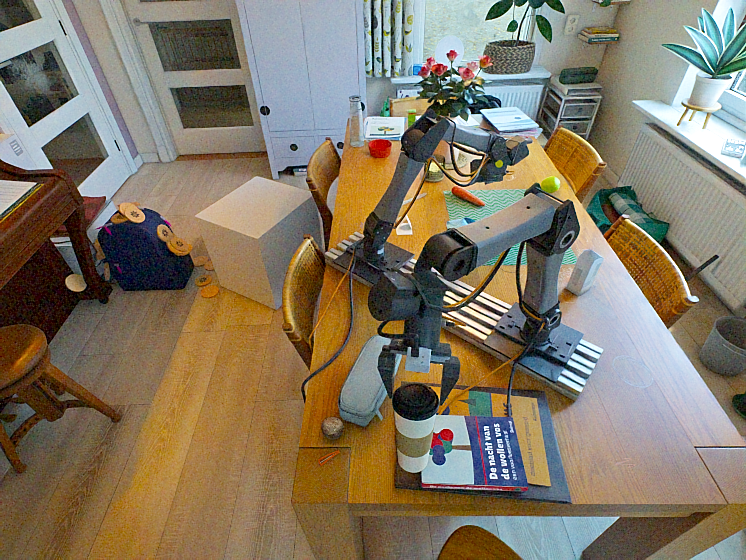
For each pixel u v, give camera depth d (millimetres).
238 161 3662
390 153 1973
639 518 1068
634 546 1091
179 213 3044
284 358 2023
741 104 2262
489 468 813
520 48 3006
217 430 1750
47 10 2651
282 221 2067
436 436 865
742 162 1981
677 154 2332
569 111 3196
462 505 811
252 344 2095
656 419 924
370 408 887
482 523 1458
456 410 938
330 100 2984
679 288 1196
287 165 3313
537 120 3566
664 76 2594
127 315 2274
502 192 1673
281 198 2212
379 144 1992
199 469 1628
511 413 929
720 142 2154
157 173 3533
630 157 2746
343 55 2788
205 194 3242
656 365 1031
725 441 882
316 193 1757
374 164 1892
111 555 1416
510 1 2864
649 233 2424
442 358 654
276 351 2057
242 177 3436
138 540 1448
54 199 1758
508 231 654
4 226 1528
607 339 1097
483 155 1182
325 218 1838
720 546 1386
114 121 3281
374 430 923
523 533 1431
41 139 2556
